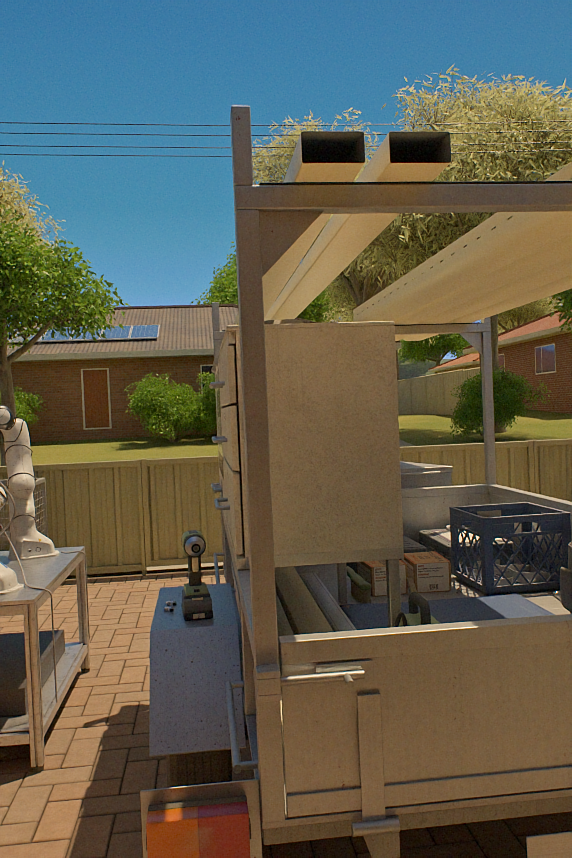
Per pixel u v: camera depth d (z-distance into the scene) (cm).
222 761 188.1
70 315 1667.2
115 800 239.4
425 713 128.2
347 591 279.8
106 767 262.5
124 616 461.6
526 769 130.5
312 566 327.3
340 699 126.4
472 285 244.8
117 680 349.1
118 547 578.2
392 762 127.7
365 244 172.9
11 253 1514.2
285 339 183.0
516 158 2160.2
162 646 187.9
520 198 128.1
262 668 122.2
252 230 122.8
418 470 355.4
